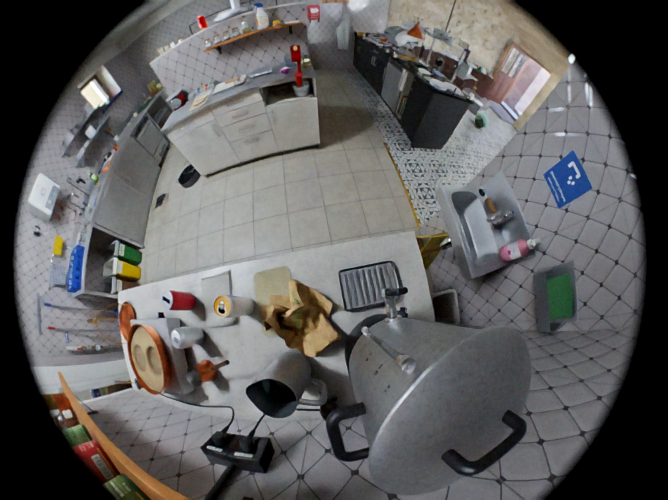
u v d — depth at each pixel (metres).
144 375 0.354
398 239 0.569
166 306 0.401
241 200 1.608
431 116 1.268
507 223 0.584
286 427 0.414
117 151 0.863
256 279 0.541
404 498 0.110
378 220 1.549
